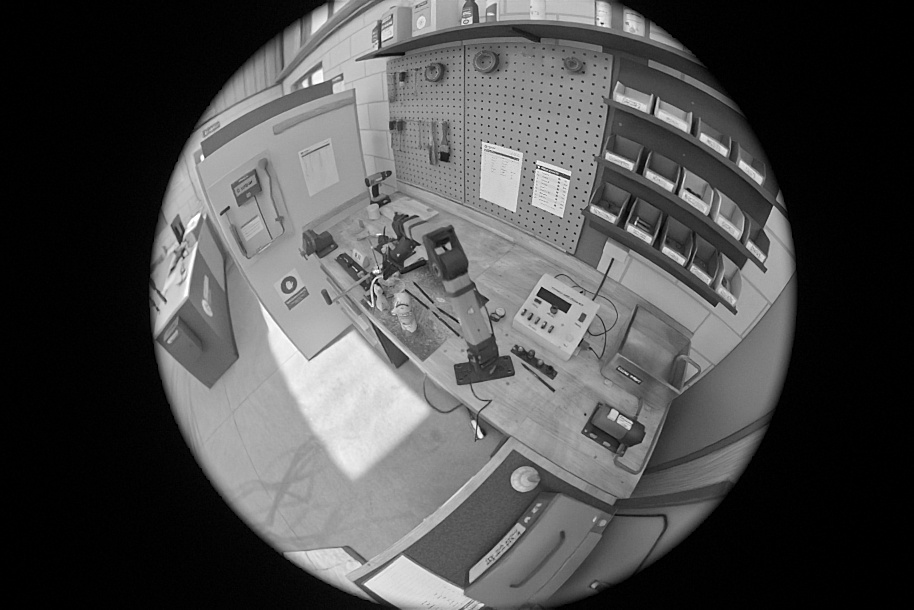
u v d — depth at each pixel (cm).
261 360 168.5
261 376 158.1
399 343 89.1
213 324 136.7
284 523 77.5
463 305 69.0
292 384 159.0
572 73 57.0
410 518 104.9
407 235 78.5
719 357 72.0
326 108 93.2
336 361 177.4
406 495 116.1
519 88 73.5
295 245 126.8
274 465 109.5
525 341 90.3
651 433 62.5
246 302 212.7
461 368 82.2
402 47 72.4
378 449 135.9
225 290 216.7
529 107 77.2
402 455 134.9
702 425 59.8
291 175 102.1
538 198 102.3
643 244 65.1
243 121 70.7
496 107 85.5
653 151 56.7
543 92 69.2
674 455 65.9
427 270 113.5
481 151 105.6
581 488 54.1
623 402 72.2
